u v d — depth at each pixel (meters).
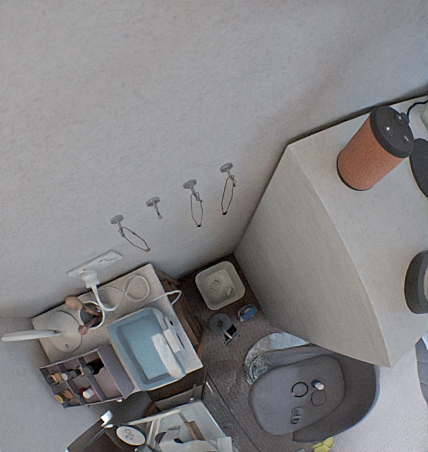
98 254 0.605
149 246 0.744
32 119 0.195
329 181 0.473
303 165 0.478
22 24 0.102
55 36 0.129
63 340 0.800
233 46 0.234
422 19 0.243
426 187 0.461
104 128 0.263
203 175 0.489
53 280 0.613
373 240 0.452
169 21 0.176
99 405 0.949
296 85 0.344
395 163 0.348
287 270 0.826
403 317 0.421
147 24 0.169
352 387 0.957
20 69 0.134
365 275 0.439
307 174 0.475
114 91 0.224
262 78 0.302
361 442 1.405
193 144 0.378
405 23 0.238
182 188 0.499
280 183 0.596
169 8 0.161
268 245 0.903
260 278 1.264
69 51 0.154
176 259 1.094
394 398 1.490
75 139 0.254
